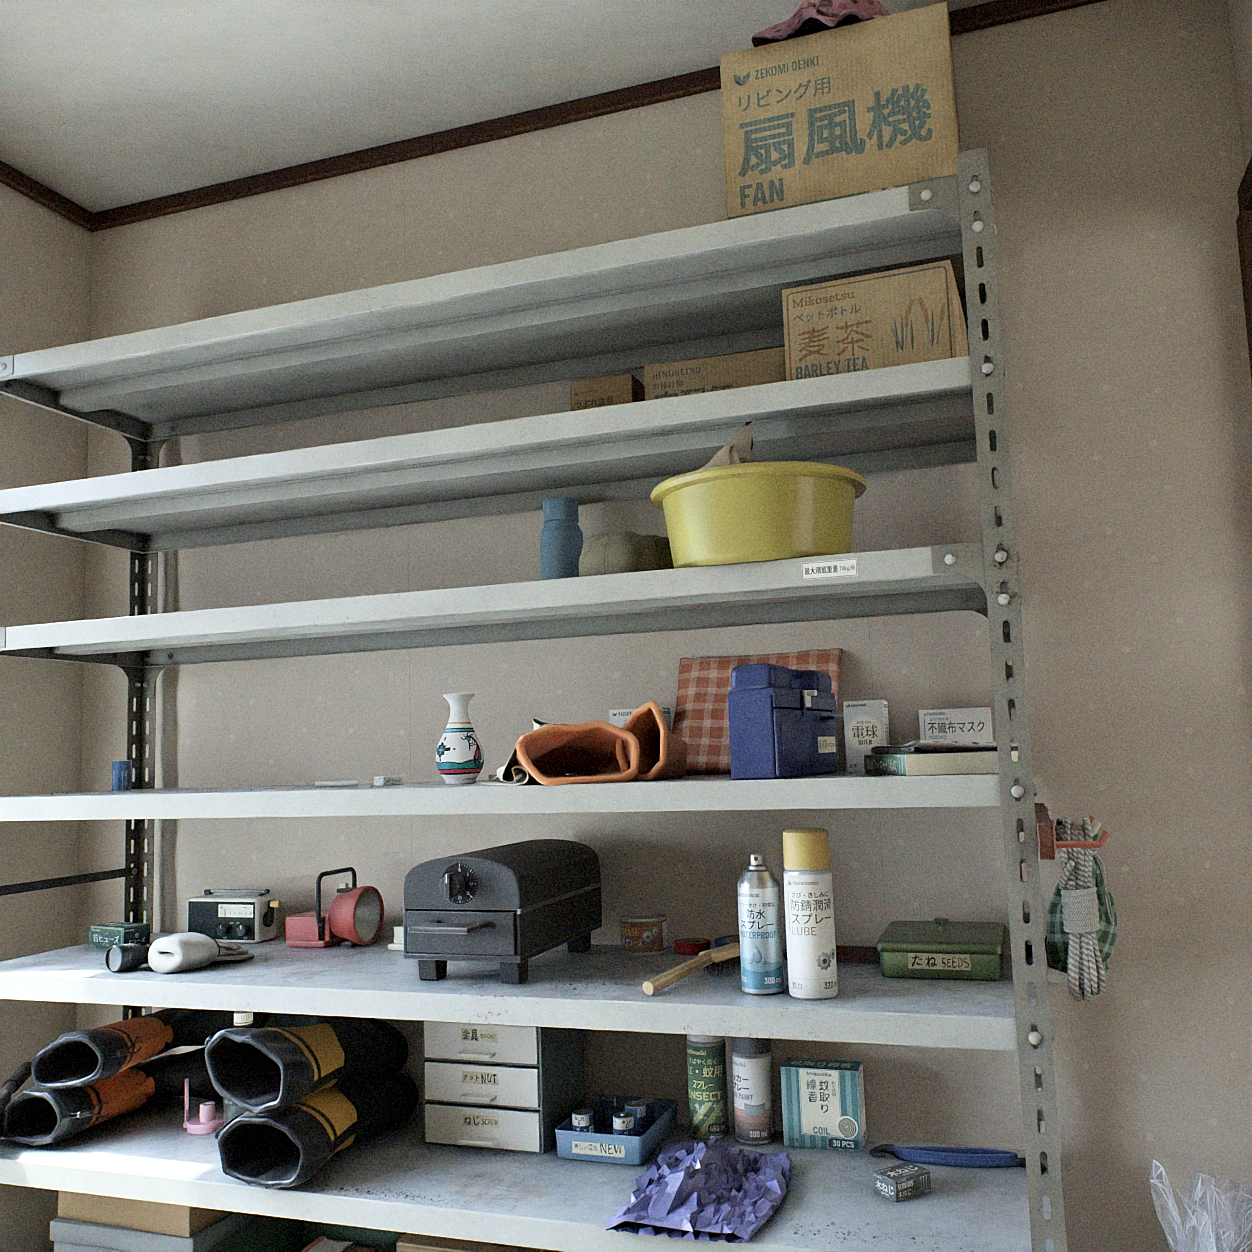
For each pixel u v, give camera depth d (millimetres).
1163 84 1919
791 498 1543
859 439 1887
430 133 2379
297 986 1749
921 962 1654
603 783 1611
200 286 2564
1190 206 1887
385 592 2329
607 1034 2084
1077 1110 1815
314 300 1853
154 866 2455
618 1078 2070
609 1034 2083
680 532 1615
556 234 2276
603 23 2039
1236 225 1857
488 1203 1639
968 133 2021
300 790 1785
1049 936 1711
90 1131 2026
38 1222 2358
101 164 2459
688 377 1909
